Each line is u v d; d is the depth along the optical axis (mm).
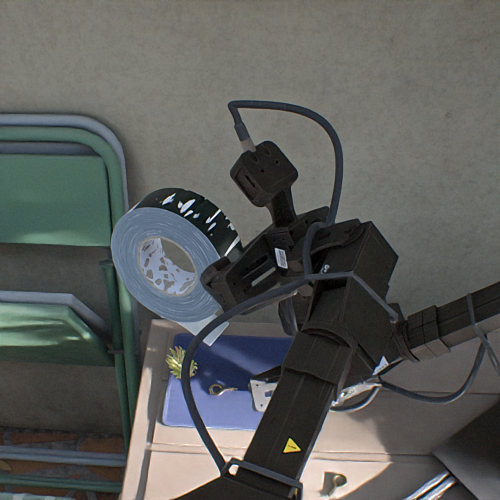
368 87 1110
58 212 1215
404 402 1149
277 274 778
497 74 1081
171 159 1219
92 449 1738
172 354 1208
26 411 1728
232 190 1255
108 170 1174
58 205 1209
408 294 1396
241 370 1187
